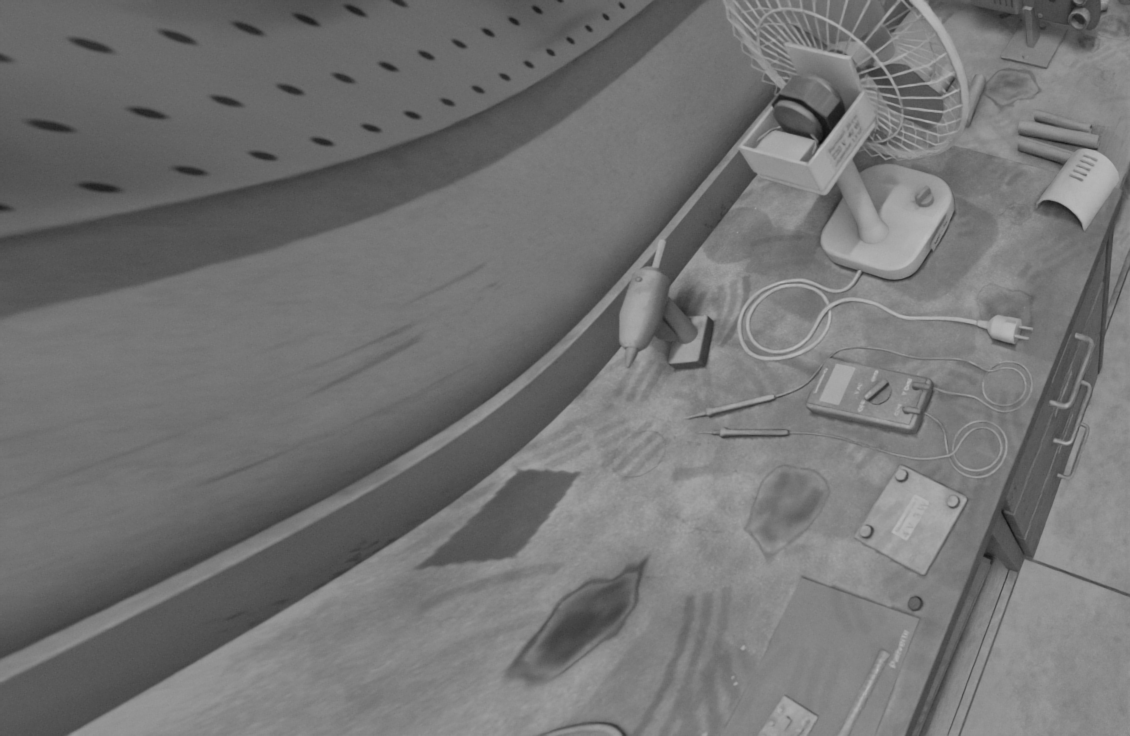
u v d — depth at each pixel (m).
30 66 0.561
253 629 0.701
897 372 0.792
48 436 0.626
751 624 0.671
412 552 0.720
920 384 0.763
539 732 0.639
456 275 0.699
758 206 0.958
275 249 0.634
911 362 0.828
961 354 0.835
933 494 0.731
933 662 0.656
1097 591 1.486
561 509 0.732
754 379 0.814
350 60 0.613
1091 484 1.611
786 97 0.648
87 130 0.571
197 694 0.684
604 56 0.755
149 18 0.574
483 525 0.728
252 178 0.600
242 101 0.592
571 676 0.656
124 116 0.575
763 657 0.653
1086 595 1.481
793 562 0.703
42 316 0.604
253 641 0.697
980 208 0.960
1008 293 0.884
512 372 0.764
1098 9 1.129
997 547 1.054
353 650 0.685
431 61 0.638
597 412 0.790
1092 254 0.919
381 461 0.720
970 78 1.194
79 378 0.619
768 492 0.742
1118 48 1.242
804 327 0.853
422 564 0.714
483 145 0.688
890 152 0.848
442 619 0.689
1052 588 1.488
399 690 0.666
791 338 0.845
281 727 0.666
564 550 0.711
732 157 0.929
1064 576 1.502
